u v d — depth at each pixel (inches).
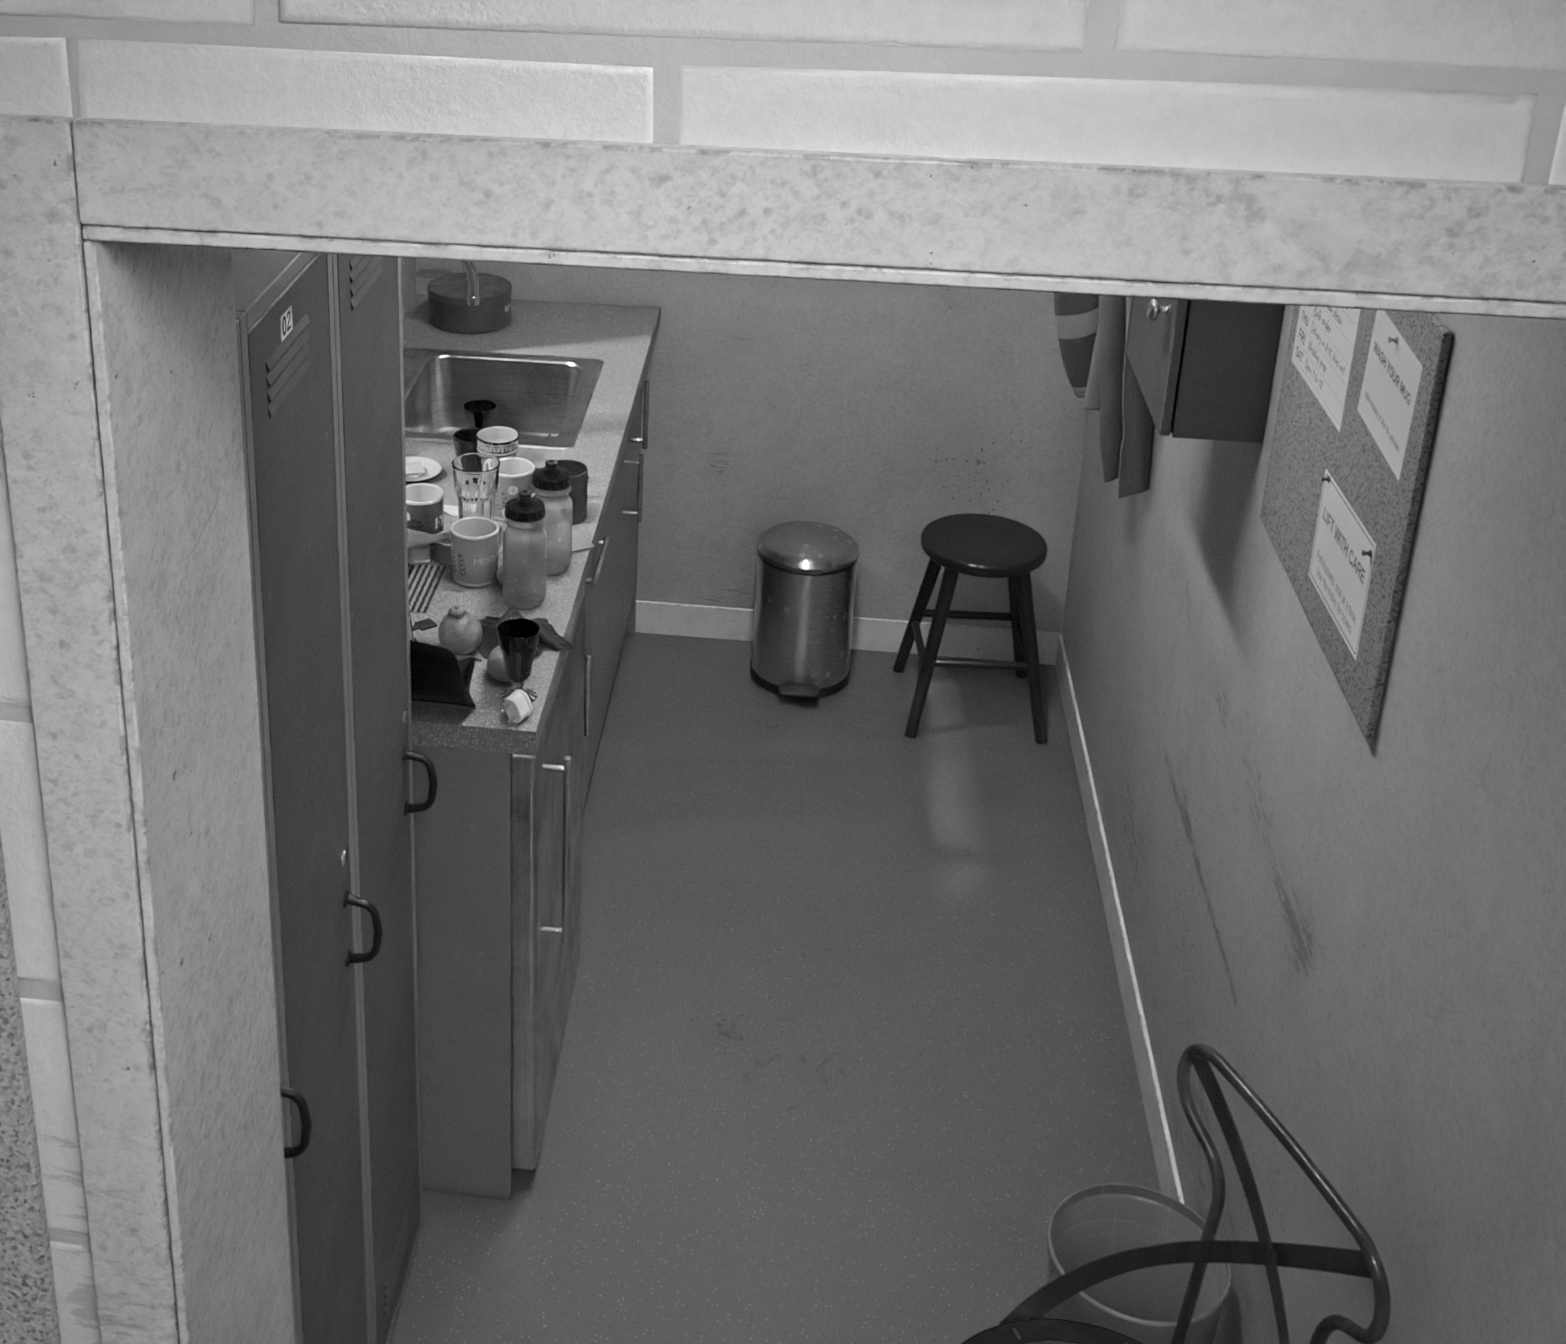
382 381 91.07
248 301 69.48
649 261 36.04
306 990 83.50
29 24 36.49
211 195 36.76
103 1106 45.80
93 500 39.64
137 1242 47.30
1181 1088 87.53
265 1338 55.95
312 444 78.80
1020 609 170.11
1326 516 92.77
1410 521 80.52
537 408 165.18
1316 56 33.33
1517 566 69.13
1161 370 109.56
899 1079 131.46
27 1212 47.29
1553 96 33.05
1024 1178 123.02
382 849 97.70
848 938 145.87
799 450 181.84
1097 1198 107.21
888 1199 121.20
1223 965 110.30
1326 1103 88.49
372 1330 102.88
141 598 41.40
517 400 165.22
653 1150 124.93
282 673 76.33
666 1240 117.85
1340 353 92.11
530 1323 111.86
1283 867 98.55
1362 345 88.60
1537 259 33.66
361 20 35.48
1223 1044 109.13
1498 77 33.06
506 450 135.48
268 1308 56.09
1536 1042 64.80
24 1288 48.28
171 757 44.09
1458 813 73.60
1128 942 140.18
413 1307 112.84
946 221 34.91
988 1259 116.75
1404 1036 78.24
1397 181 33.57
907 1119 127.86
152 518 41.79
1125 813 144.63
